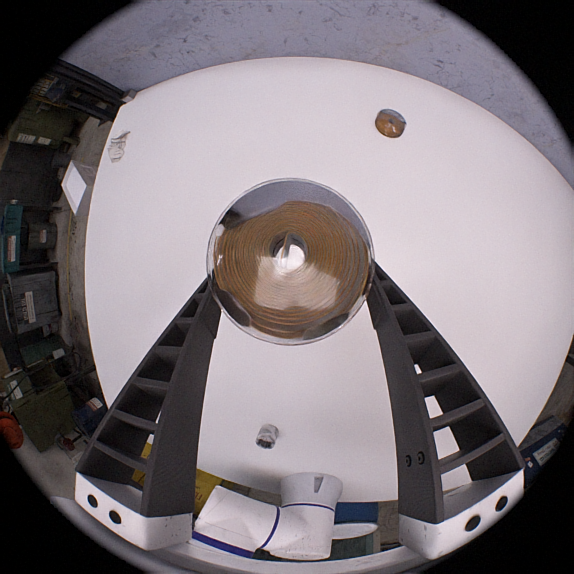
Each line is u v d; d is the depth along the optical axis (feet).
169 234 1.468
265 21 0.672
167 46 0.791
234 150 1.300
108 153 1.393
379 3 0.313
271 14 0.594
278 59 1.117
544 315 0.942
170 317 1.560
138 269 1.568
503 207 0.977
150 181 1.448
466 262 1.119
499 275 1.061
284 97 1.179
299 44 0.928
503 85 0.404
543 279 0.921
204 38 0.803
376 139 1.126
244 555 0.596
